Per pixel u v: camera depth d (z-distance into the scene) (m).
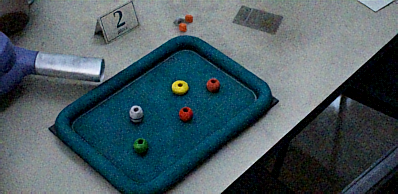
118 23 1.129
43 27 1.151
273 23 1.172
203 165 0.963
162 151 0.968
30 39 1.130
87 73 1.018
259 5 1.204
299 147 1.950
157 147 0.972
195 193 0.930
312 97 1.057
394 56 1.525
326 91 1.066
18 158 0.963
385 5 1.209
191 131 0.994
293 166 1.904
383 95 1.458
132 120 0.996
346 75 1.091
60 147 0.978
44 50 1.113
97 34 1.143
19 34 1.138
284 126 1.016
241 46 1.131
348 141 1.970
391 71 1.493
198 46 1.100
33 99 1.040
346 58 1.118
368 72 1.489
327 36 1.153
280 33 1.155
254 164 0.972
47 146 0.979
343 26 1.172
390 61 1.514
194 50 1.110
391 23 1.180
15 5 1.090
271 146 0.989
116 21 1.125
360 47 1.137
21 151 0.972
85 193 0.926
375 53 1.128
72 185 0.934
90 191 0.928
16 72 1.010
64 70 1.019
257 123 1.018
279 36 1.150
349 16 1.190
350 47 1.136
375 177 0.856
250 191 1.269
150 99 1.035
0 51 0.977
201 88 1.053
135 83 1.057
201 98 1.039
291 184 1.862
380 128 2.006
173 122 1.005
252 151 0.982
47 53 1.029
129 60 1.102
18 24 1.124
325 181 1.872
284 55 1.119
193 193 0.930
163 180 0.915
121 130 0.992
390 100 1.453
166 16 1.178
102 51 1.115
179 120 1.008
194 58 1.098
